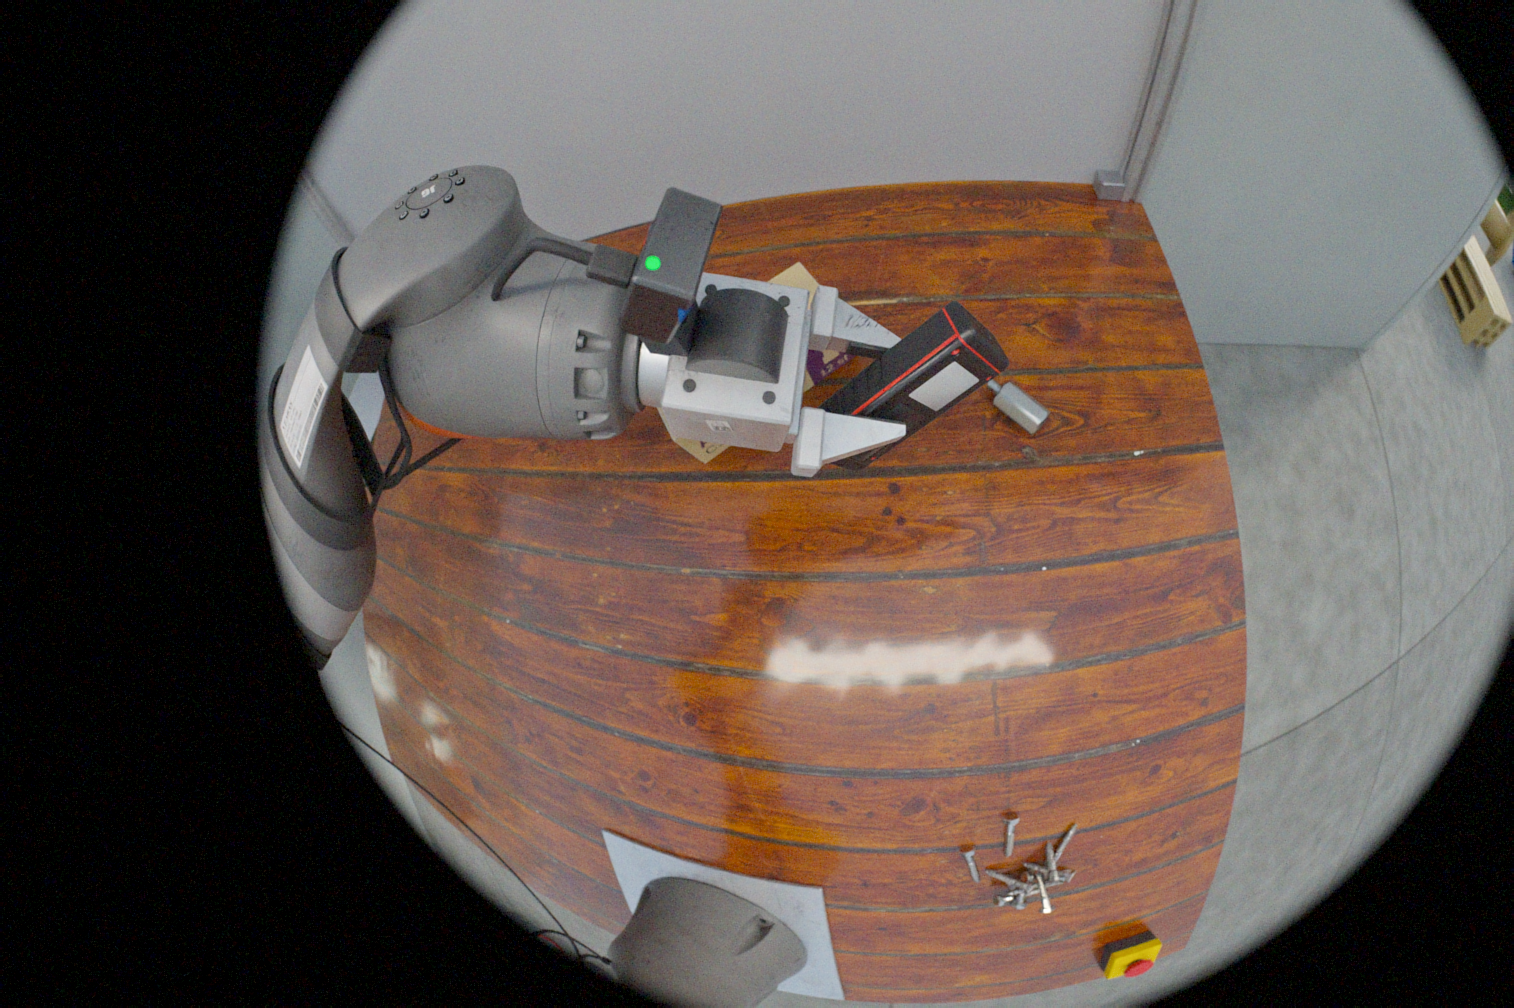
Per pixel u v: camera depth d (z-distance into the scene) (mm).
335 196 293
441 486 551
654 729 418
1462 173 375
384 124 271
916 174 695
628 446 562
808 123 591
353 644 761
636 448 560
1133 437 532
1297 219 810
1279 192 750
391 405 126
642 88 479
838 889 328
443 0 156
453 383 145
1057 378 566
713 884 313
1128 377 562
